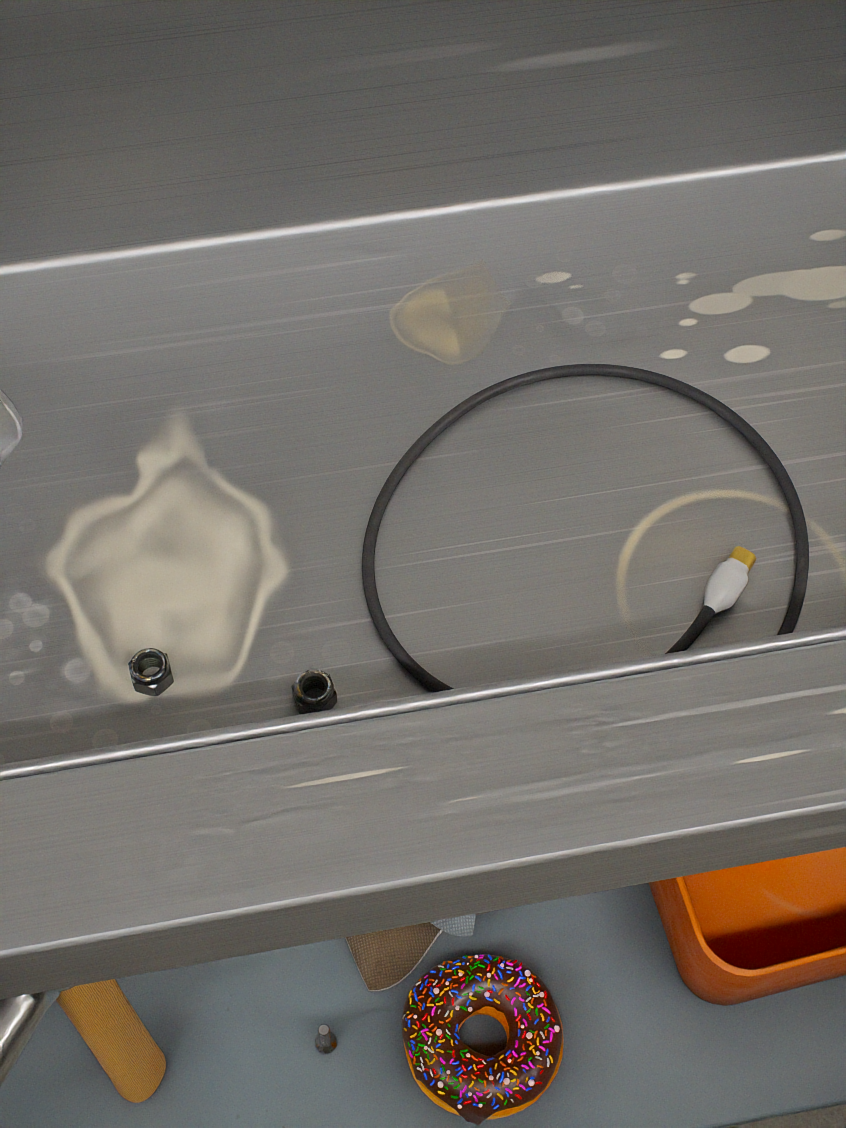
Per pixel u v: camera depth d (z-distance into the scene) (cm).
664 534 61.8
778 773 40.3
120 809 39.6
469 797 39.9
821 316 67.1
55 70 59.8
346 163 66.4
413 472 63.1
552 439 63.9
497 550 61.4
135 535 61.5
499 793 39.9
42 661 58.9
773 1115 103.7
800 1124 122.9
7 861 39.0
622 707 41.1
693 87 66.5
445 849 39.2
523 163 68.3
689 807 39.8
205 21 59.2
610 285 67.7
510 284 67.7
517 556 61.3
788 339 66.5
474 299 67.3
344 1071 104.5
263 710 58.1
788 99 68.0
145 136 63.2
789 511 62.4
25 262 67.6
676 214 69.7
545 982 107.4
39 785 39.9
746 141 69.7
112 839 39.3
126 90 61.2
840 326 66.8
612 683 41.4
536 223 69.3
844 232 69.3
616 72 65.0
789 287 67.7
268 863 39.0
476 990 102.7
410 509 62.3
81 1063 104.5
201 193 66.3
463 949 108.5
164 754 40.5
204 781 40.0
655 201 70.0
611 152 68.7
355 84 63.0
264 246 68.6
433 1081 100.4
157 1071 101.6
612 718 41.0
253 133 64.1
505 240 68.9
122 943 38.6
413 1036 101.4
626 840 39.4
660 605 60.3
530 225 69.3
